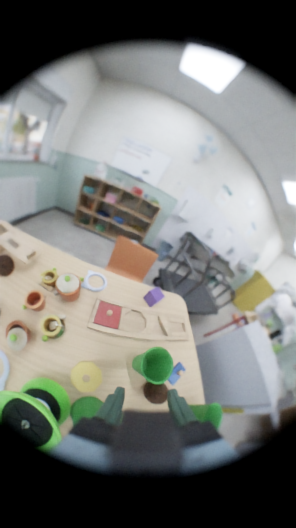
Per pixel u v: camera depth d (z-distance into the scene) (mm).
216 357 365
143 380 175
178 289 1256
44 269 262
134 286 432
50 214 1448
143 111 709
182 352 285
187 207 1629
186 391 169
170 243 2234
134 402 119
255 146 618
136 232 1733
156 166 1319
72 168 1221
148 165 1310
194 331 1179
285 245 1993
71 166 1193
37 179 793
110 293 350
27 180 652
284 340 451
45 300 206
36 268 244
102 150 1110
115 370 173
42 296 182
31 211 983
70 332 192
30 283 203
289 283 1785
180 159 1235
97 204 1469
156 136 1006
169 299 472
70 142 904
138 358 181
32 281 211
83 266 370
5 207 517
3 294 124
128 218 1856
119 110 670
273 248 2200
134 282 449
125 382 157
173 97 504
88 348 187
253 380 149
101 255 1441
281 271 2197
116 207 1532
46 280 219
